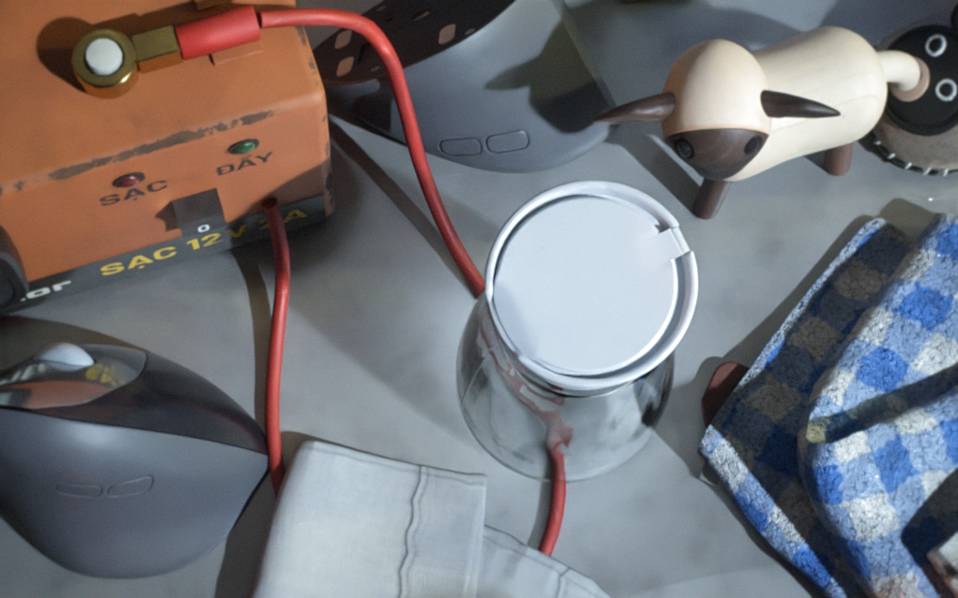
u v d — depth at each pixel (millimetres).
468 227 842
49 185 710
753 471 801
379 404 822
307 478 801
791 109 745
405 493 809
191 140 714
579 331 694
